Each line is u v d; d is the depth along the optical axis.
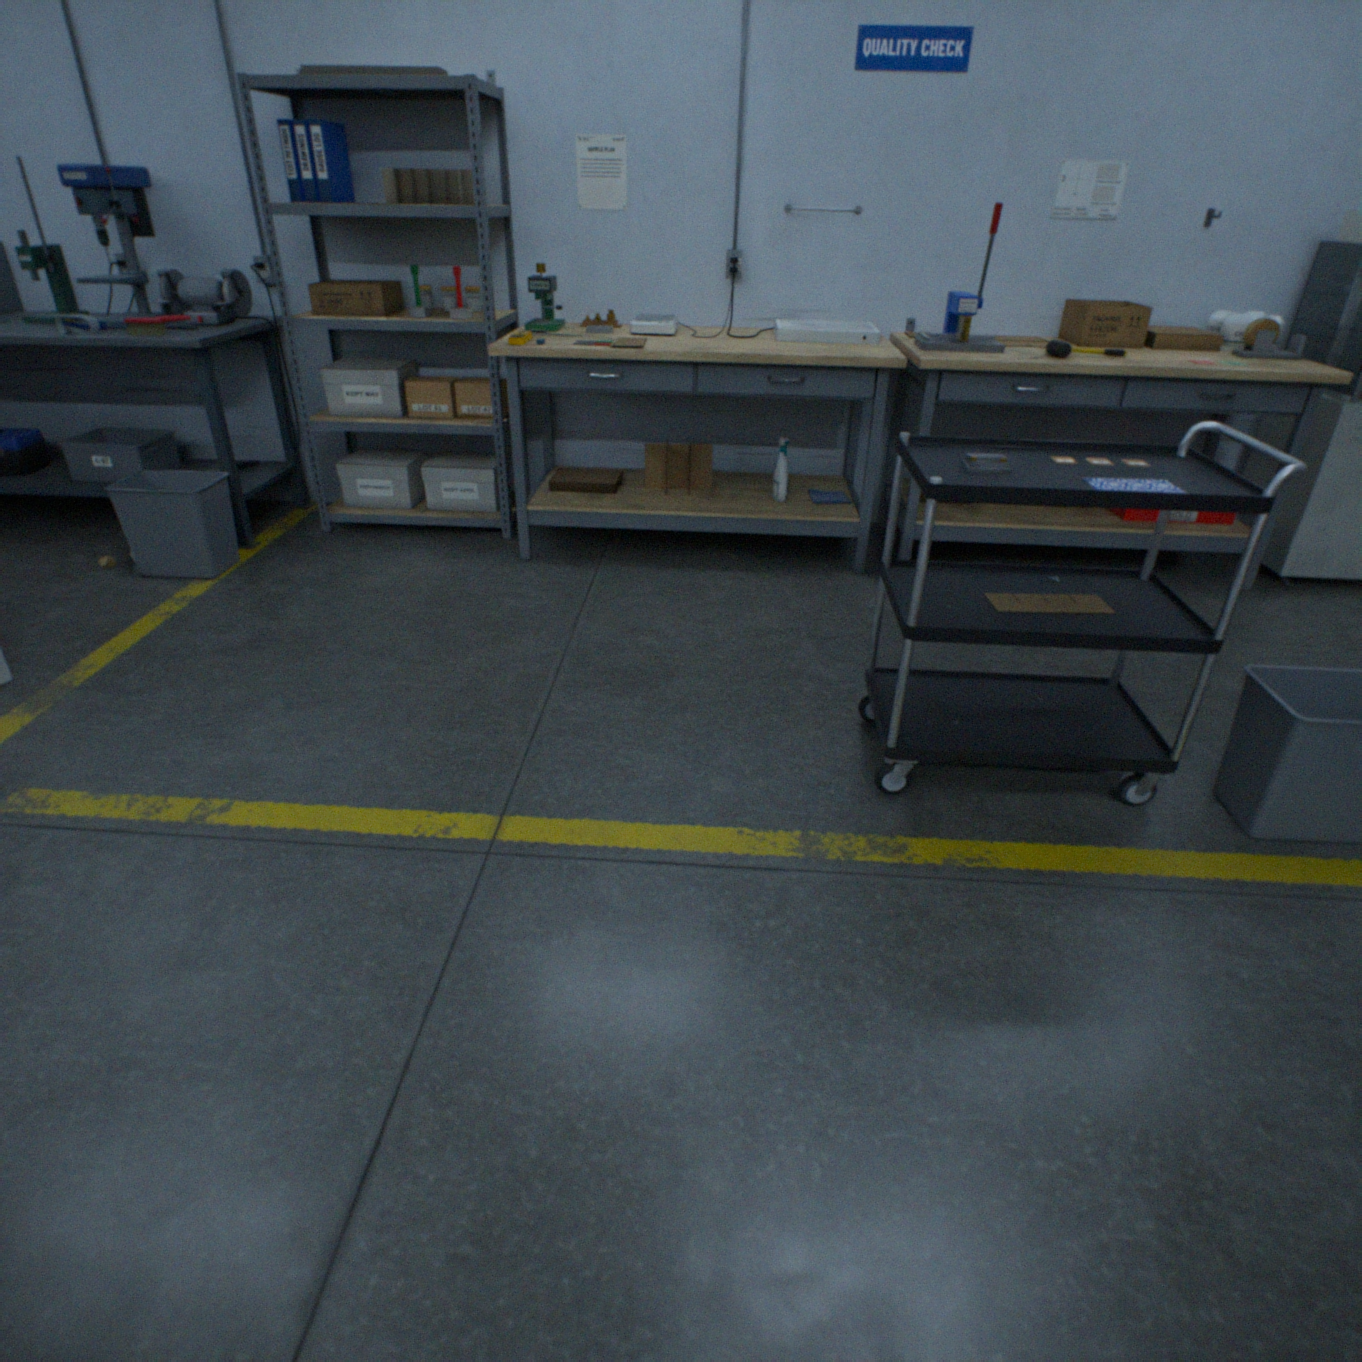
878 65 3.407
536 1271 1.293
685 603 3.430
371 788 2.335
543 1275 1.288
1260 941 1.902
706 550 3.946
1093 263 3.705
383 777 2.380
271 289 3.965
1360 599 3.597
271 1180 1.404
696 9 3.357
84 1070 1.571
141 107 3.633
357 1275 1.282
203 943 1.844
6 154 3.751
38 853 2.080
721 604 3.428
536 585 3.560
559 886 2.019
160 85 3.590
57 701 2.696
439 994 1.740
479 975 1.784
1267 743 2.137
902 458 2.207
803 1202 1.390
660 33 3.402
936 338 3.499
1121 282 3.734
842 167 3.590
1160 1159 1.461
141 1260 1.292
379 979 1.770
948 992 1.767
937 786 2.390
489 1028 1.671
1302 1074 1.609
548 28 3.416
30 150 3.738
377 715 2.659
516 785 2.359
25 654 2.962
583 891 2.006
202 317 3.661
